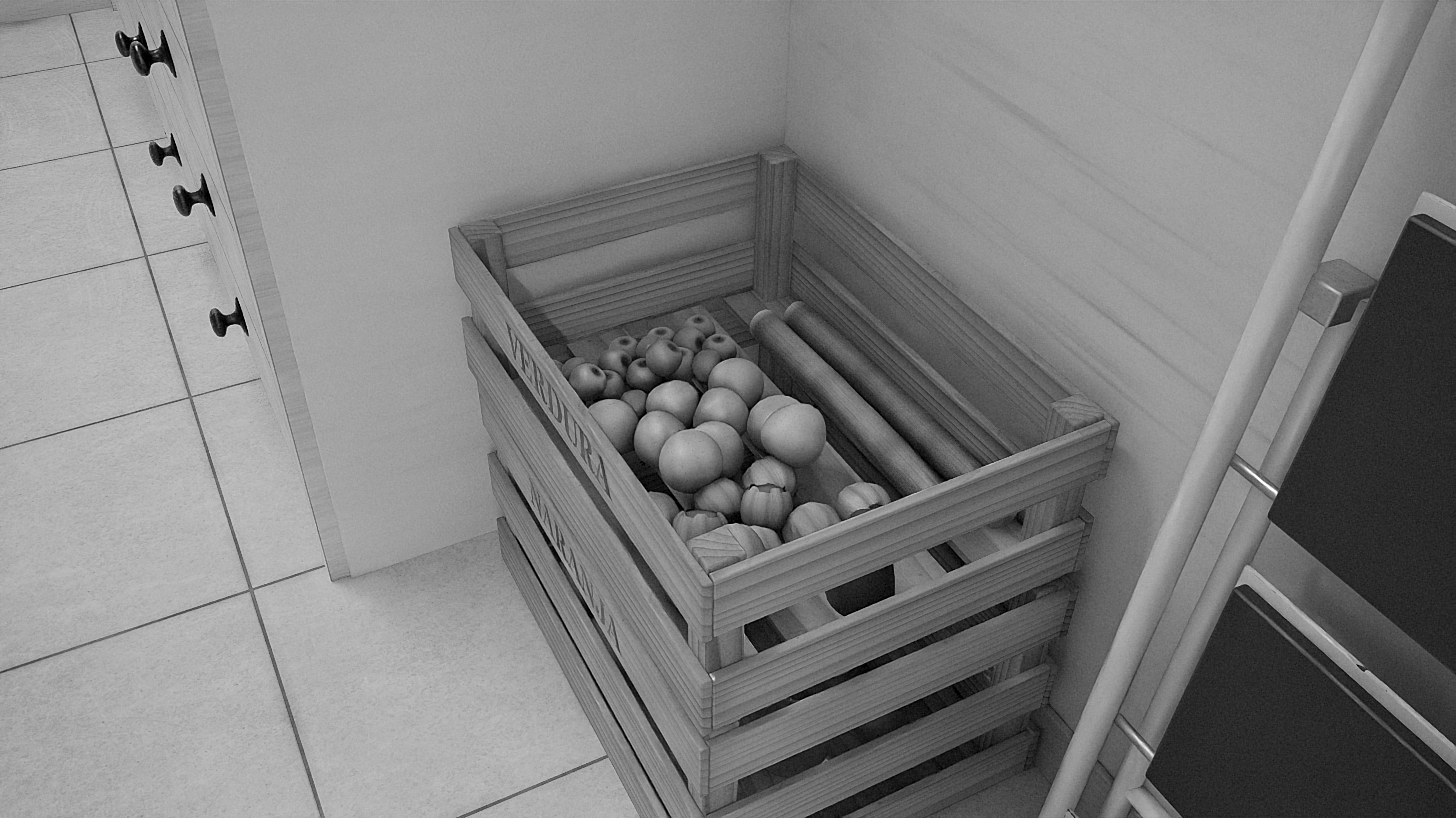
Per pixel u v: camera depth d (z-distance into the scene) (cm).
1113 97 82.9
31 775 112.8
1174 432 86.9
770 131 123.9
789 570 79.6
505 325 99.6
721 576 76.8
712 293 125.0
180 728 116.9
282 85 98.9
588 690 113.0
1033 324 97.7
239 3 93.9
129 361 159.1
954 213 102.9
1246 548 78.7
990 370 99.7
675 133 118.8
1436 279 61.7
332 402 117.9
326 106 101.5
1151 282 84.7
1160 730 89.2
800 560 79.6
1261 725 77.7
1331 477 69.4
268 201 103.8
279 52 97.4
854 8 107.3
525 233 110.3
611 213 113.6
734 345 116.4
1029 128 91.4
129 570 131.9
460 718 118.3
